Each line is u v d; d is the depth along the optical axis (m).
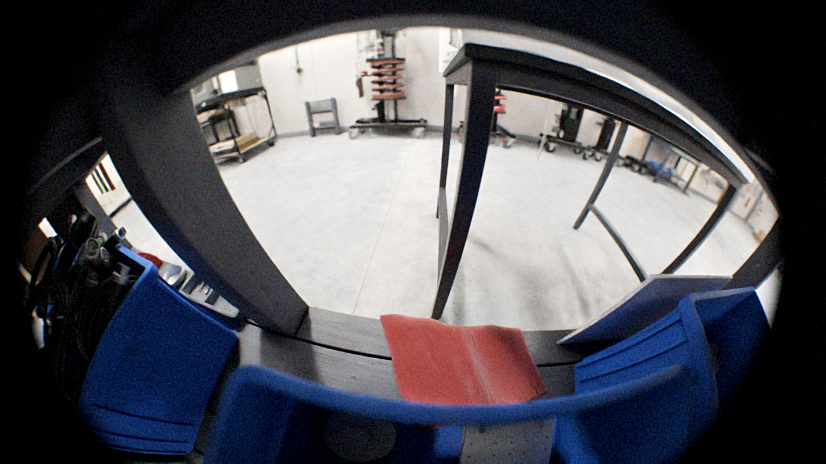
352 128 2.355
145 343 0.151
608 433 0.097
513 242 0.987
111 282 0.122
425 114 2.547
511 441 0.187
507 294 0.765
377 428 0.187
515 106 2.231
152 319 0.176
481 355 0.345
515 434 0.197
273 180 1.635
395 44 1.662
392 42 1.585
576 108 1.719
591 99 0.172
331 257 0.940
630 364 0.159
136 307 0.152
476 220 1.126
